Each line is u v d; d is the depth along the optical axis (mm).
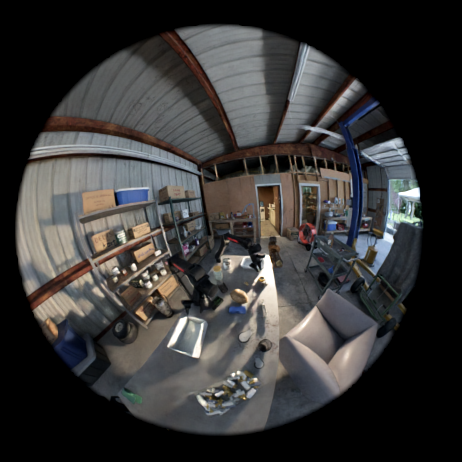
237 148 2995
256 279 756
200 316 482
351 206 798
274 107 800
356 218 665
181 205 2834
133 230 948
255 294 604
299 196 2620
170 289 1437
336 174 1521
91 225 601
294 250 2238
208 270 2221
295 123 1114
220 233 3696
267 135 2067
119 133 558
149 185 1699
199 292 377
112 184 883
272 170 5217
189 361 173
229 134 1888
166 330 766
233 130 1873
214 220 3607
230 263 983
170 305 1243
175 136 1640
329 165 2528
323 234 2501
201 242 2765
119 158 853
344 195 1624
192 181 3364
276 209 3626
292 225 3009
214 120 1391
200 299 350
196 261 2406
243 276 831
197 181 3705
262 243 3118
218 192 3629
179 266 427
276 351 170
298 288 1124
